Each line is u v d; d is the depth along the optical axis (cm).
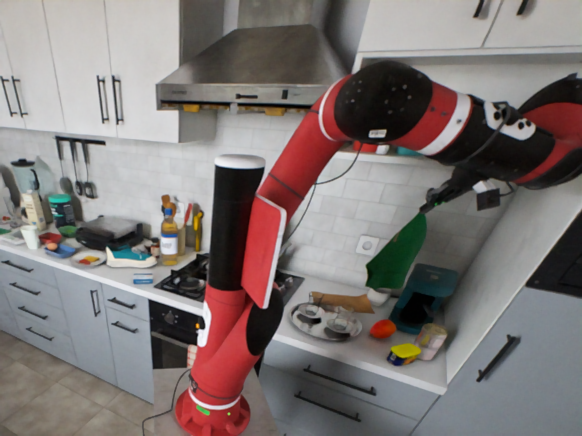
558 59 85.8
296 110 93.8
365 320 132.0
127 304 161.6
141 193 190.4
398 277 101.1
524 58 85.8
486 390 97.2
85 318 187.7
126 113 136.0
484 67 100.6
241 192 50.4
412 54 87.7
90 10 121.6
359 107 51.5
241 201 51.3
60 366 241.5
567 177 58.9
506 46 78.0
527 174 58.5
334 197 140.8
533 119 62.5
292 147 68.5
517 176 58.7
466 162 56.8
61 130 157.6
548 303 79.3
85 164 200.0
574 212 71.1
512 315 84.2
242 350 67.4
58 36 133.3
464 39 80.6
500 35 77.6
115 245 179.3
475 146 53.9
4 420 200.4
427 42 83.9
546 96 60.8
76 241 190.0
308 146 67.6
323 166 70.7
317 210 147.0
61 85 144.6
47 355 251.3
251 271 55.8
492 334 88.7
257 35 104.1
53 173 217.6
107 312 173.7
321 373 124.3
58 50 136.5
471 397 100.5
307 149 67.8
